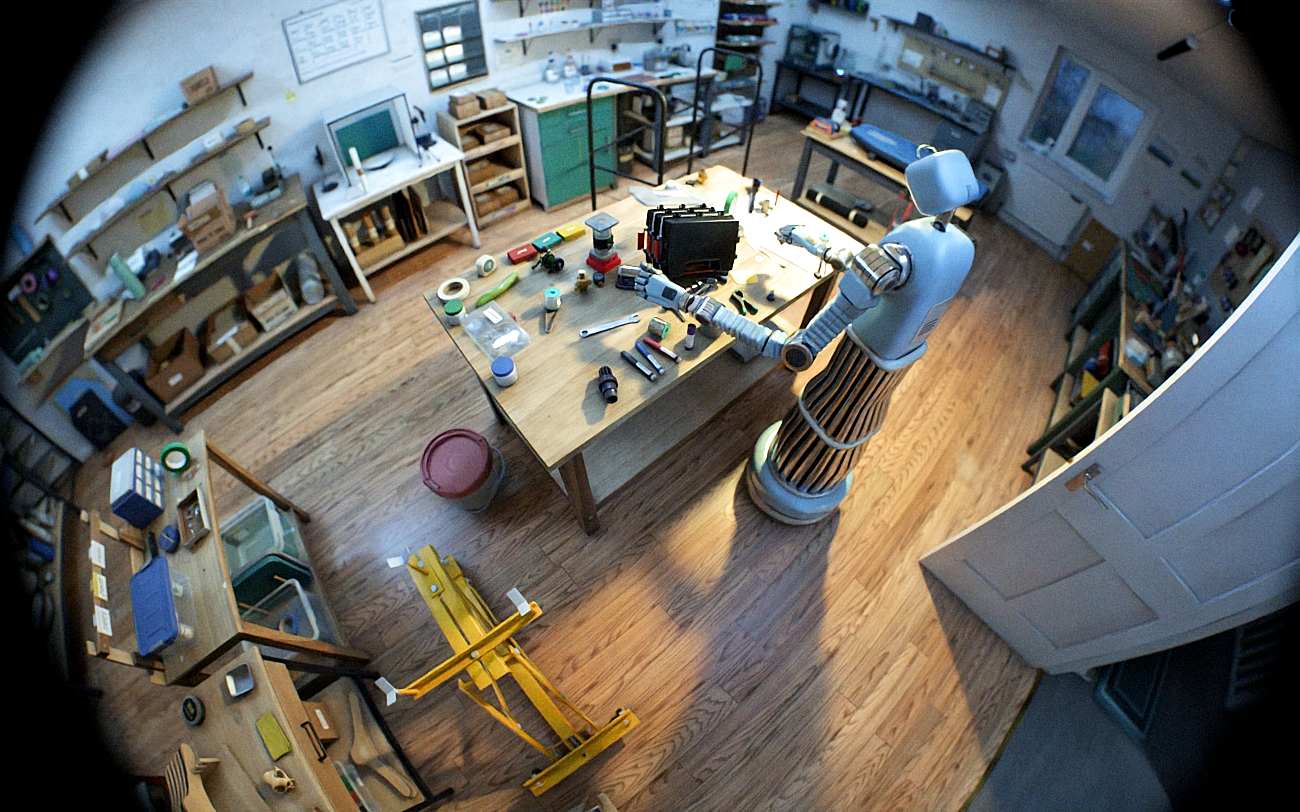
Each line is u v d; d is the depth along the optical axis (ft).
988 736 4.230
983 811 3.519
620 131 12.431
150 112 3.736
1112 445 2.871
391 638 4.853
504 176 9.687
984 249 11.649
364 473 6.288
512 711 4.520
